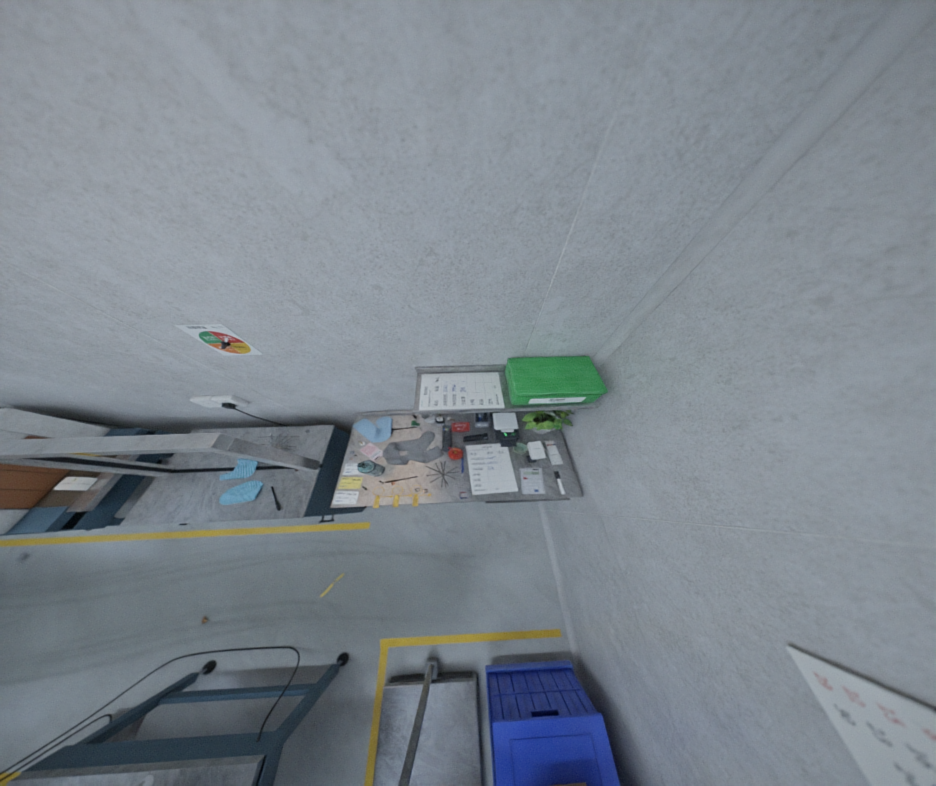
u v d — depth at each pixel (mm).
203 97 292
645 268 536
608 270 537
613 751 937
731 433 459
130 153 335
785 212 367
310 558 1462
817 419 346
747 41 271
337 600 1340
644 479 691
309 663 1191
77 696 1124
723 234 451
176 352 747
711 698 528
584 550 1084
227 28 251
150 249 456
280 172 360
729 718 492
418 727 828
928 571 268
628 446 752
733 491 461
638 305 638
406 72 281
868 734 307
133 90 285
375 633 1258
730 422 460
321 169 358
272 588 1372
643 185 393
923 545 270
